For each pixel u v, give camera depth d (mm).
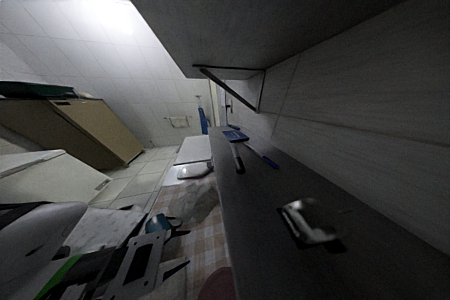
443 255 83
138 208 1085
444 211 82
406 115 89
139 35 1311
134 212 442
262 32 114
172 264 284
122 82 1568
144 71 1548
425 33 76
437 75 75
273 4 80
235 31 111
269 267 78
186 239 349
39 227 154
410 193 95
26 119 1006
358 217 110
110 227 390
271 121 277
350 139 128
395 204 104
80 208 196
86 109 1248
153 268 209
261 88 286
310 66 156
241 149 265
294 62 180
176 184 579
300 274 75
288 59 190
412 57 82
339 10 87
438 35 72
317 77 150
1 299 129
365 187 123
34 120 1026
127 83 1590
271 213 115
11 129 1027
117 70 1469
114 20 1193
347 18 95
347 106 125
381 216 111
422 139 85
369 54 102
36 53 1208
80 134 1214
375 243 90
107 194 1254
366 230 99
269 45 141
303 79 170
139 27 1270
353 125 123
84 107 1232
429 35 75
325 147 158
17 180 726
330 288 69
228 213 116
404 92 88
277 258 83
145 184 1397
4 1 976
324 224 71
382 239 93
